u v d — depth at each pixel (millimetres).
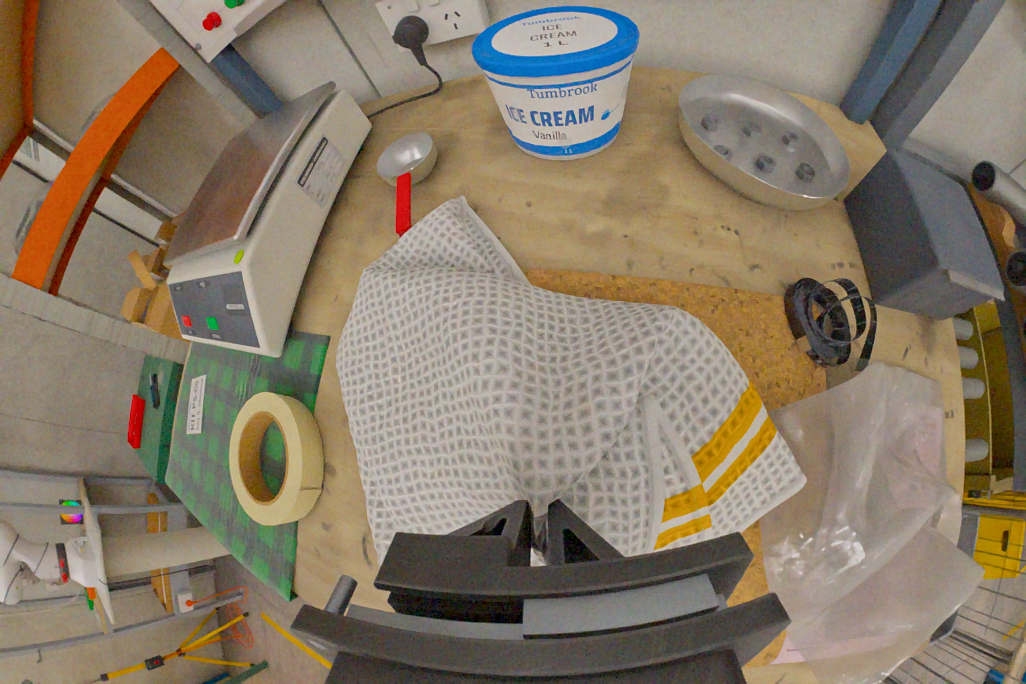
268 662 925
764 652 105
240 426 210
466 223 239
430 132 295
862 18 100
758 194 179
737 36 203
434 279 179
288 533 199
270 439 228
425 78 345
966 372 304
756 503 127
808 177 181
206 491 231
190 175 511
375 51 295
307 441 199
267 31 228
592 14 166
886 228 129
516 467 108
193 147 418
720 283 187
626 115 248
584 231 219
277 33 236
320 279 265
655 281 195
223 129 391
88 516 333
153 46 163
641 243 207
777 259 181
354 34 265
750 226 193
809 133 189
